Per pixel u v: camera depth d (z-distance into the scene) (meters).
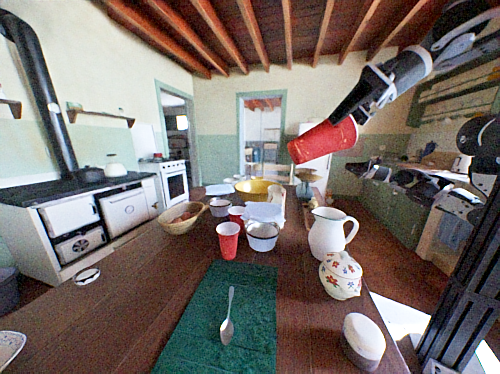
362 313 0.363
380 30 2.073
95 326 0.333
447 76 1.999
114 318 0.349
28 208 0.941
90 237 1.228
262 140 7.156
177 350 0.293
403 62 0.236
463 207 0.439
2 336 0.304
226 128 3.509
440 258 1.463
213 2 1.676
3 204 1.011
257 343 0.304
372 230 2.095
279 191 0.774
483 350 0.523
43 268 1.116
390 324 0.586
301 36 2.207
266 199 0.834
